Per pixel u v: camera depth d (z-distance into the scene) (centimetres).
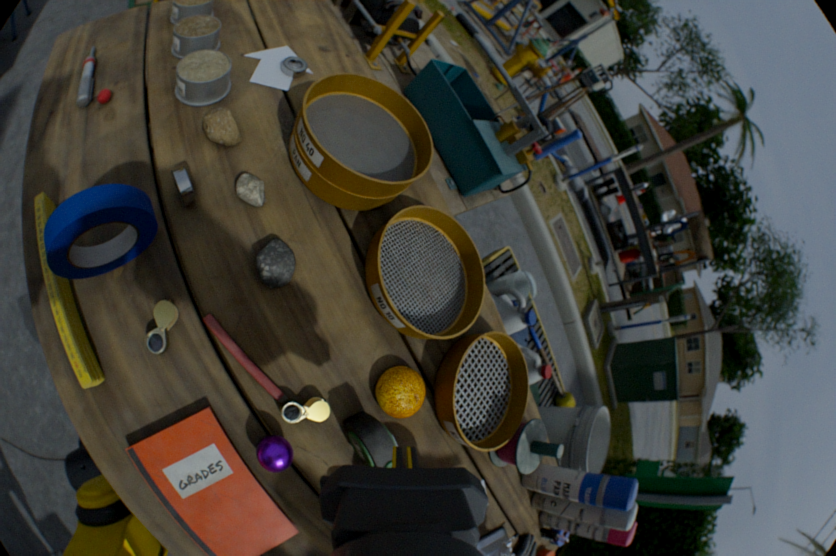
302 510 24.9
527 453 41.0
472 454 42.4
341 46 43.7
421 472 16.6
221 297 25.9
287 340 29.6
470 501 14.9
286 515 23.5
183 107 24.5
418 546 8.4
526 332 119.0
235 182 28.7
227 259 27.0
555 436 85.4
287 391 28.2
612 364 263.8
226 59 24.8
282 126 33.7
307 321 31.6
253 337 27.3
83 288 15.3
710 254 237.2
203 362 23.3
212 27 23.1
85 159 15.3
